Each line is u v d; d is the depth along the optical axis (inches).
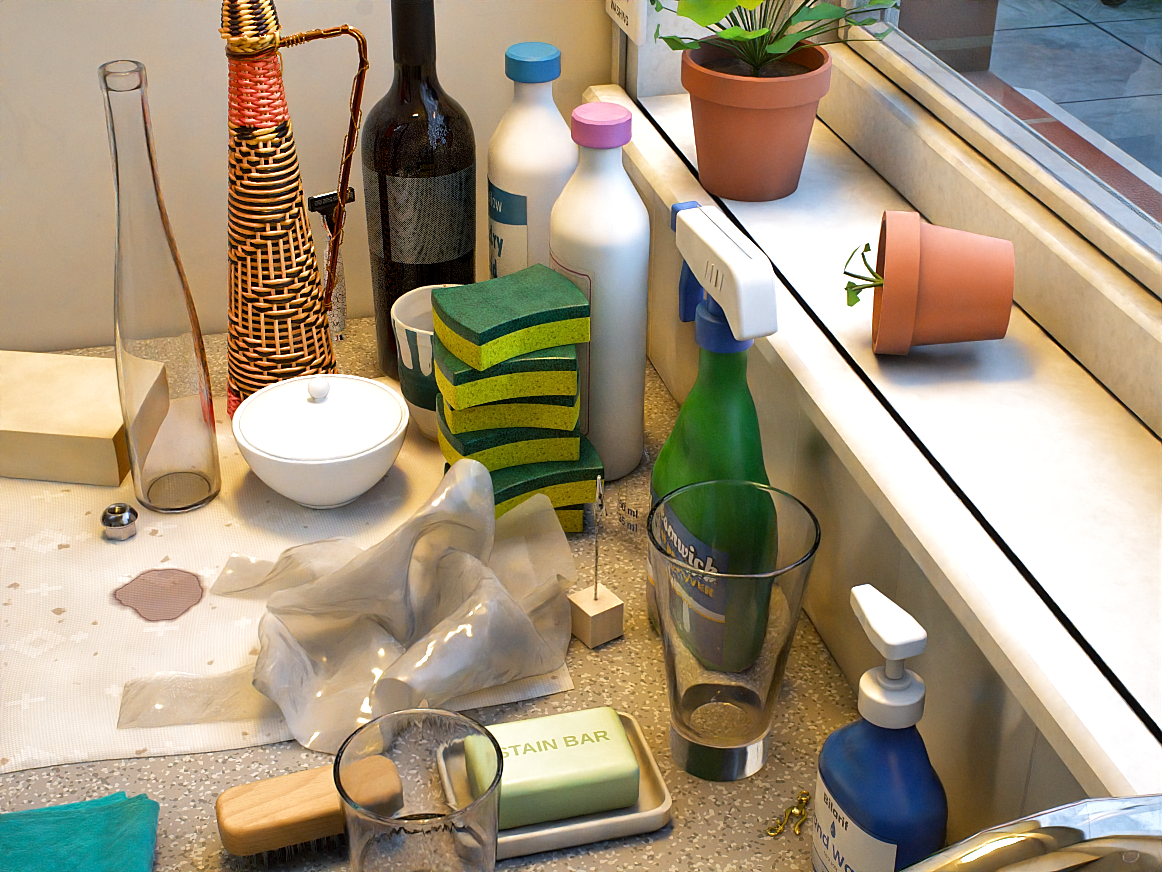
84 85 49.21
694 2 41.41
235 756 37.11
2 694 38.77
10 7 47.58
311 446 43.42
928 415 35.31
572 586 42.64
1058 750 27.45
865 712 31.25
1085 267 36.70
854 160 47.41
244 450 43.90
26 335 52.65
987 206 40.45
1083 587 30.16
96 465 46.09
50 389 47.60
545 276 43.23
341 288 52.73
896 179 45.28
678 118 50.09
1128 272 36.29
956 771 34.12
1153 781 25.88
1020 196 39.95
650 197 46.53
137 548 43.81
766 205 44.63
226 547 43.89
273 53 44.33
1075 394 36.15
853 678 39.08
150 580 42.62
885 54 46.83
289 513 45.28
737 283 34.59
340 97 51.39
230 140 45.39
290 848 34.75
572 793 34.78
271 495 46.02
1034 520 31.98
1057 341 38.30
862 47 48.09
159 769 36.73
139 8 48.51
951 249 35.93
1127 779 25.91
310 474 43.34
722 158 44.27
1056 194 38.66
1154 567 30.72
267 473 43.80
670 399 50.81
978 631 29.79
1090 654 28.82
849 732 32.16
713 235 35.66
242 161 45.24
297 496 44.28
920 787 31.27
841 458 35.12
